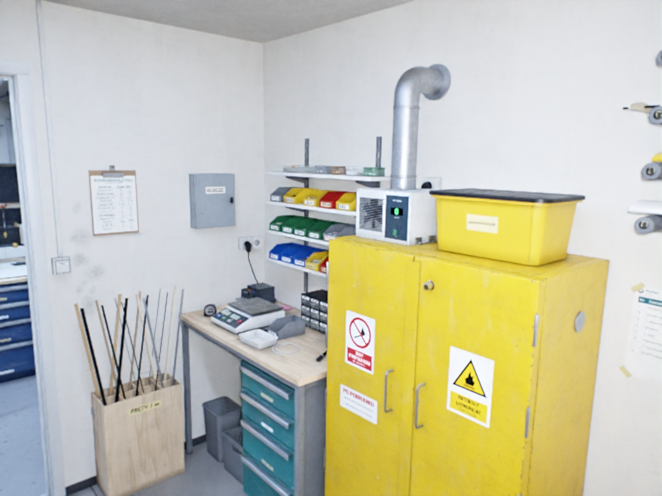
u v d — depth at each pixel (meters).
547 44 1.726
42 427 2.523
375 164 2.370
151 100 2.592
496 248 1.576
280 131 2.927
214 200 2.830
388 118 2.296
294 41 2.744
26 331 3.875
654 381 1.587
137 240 2.650
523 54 1.792
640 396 1.622
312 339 2.476
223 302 3.046
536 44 1.754
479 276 1.476
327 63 2.564
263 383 2.236
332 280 1.982
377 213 1.964
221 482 2.722
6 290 3.727
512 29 1.813
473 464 1.564
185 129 2.733
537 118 1.777
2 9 2.139
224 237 2.985
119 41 2.453
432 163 2.137
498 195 1.526
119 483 2.568
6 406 3.506
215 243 2.952
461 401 1.572
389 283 1.751
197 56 2.718
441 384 1.625
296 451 2.097
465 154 2.011
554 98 1.726
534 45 1.759
